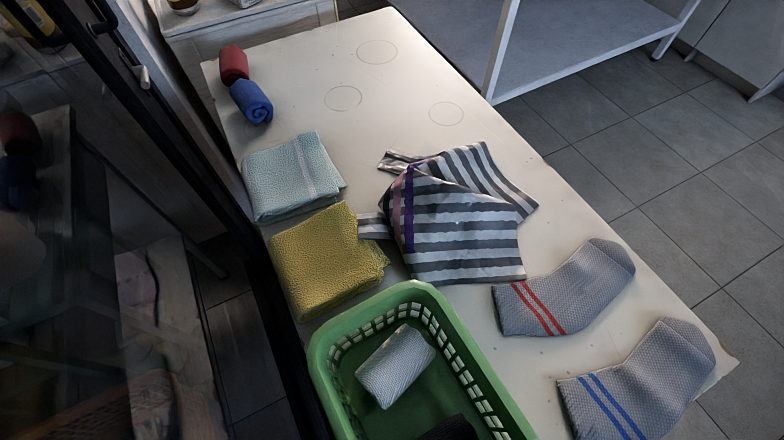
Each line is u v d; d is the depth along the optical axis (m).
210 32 0.782
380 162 0.566
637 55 1.958
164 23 0.769
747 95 1.768
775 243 1.329
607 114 1.713
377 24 0.776
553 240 0.486
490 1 1.851
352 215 0.486
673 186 1.479
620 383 0.385
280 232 0.472
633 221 1.393
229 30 0.797
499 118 0.613
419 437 0.341
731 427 1.017
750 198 1.440
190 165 0.766
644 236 1.357
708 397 1.061
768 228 1.364
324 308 0.437
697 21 1.778
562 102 1.764
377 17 0.791
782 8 1.482
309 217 0.514
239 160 0.574
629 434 0.360
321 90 0.662
